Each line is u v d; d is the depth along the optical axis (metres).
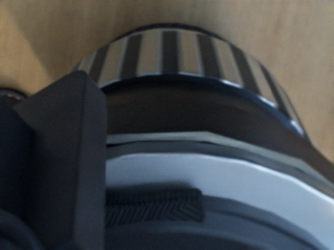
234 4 0.219
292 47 0.221
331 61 0.222
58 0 0.223
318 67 0.223
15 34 0.228
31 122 0.099
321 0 0.216
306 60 0.222
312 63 0.222
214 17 0.220
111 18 0.223
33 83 0.233
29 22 0.226
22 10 0.225
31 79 0.232
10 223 0.066
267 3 0.218
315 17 0.218
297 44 0.221
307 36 0.220
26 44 0.229
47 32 0.227
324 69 0.223
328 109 0.227
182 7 0.220
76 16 0.224
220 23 0.221
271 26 0.220
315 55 0.221
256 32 0.221
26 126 0.094
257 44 0.222
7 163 0.083
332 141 0.230
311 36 0.220
